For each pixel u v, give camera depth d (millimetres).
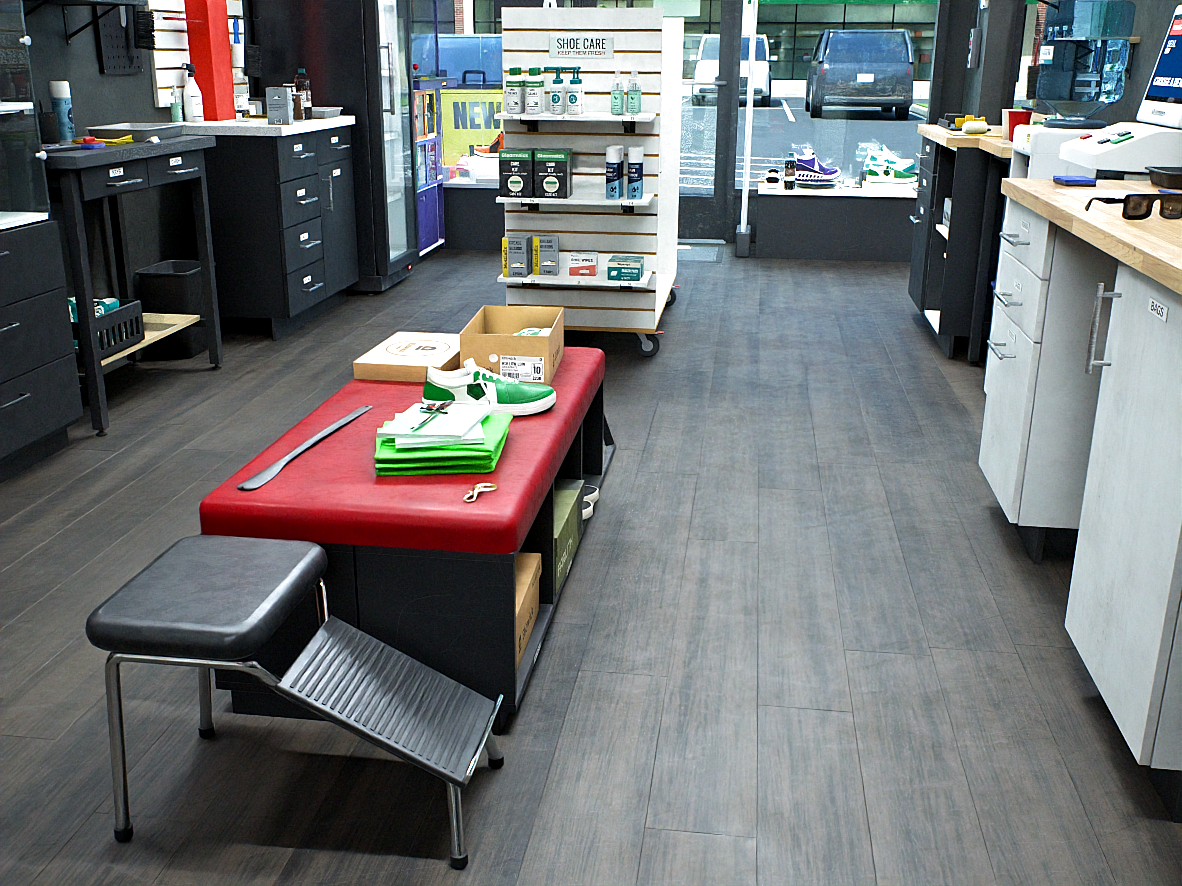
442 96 8456
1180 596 1825
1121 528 2060
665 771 2069
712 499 3336
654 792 2010
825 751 2132
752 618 2633
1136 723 1935
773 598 2731
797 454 3718
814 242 7235
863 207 7130
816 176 7259
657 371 4680
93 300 3737
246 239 5005
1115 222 2262
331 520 2077
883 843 1884
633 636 2548
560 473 2893
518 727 2201
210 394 4325
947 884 1791
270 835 1893
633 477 3506
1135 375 2026
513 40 4484
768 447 3782
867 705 2283
